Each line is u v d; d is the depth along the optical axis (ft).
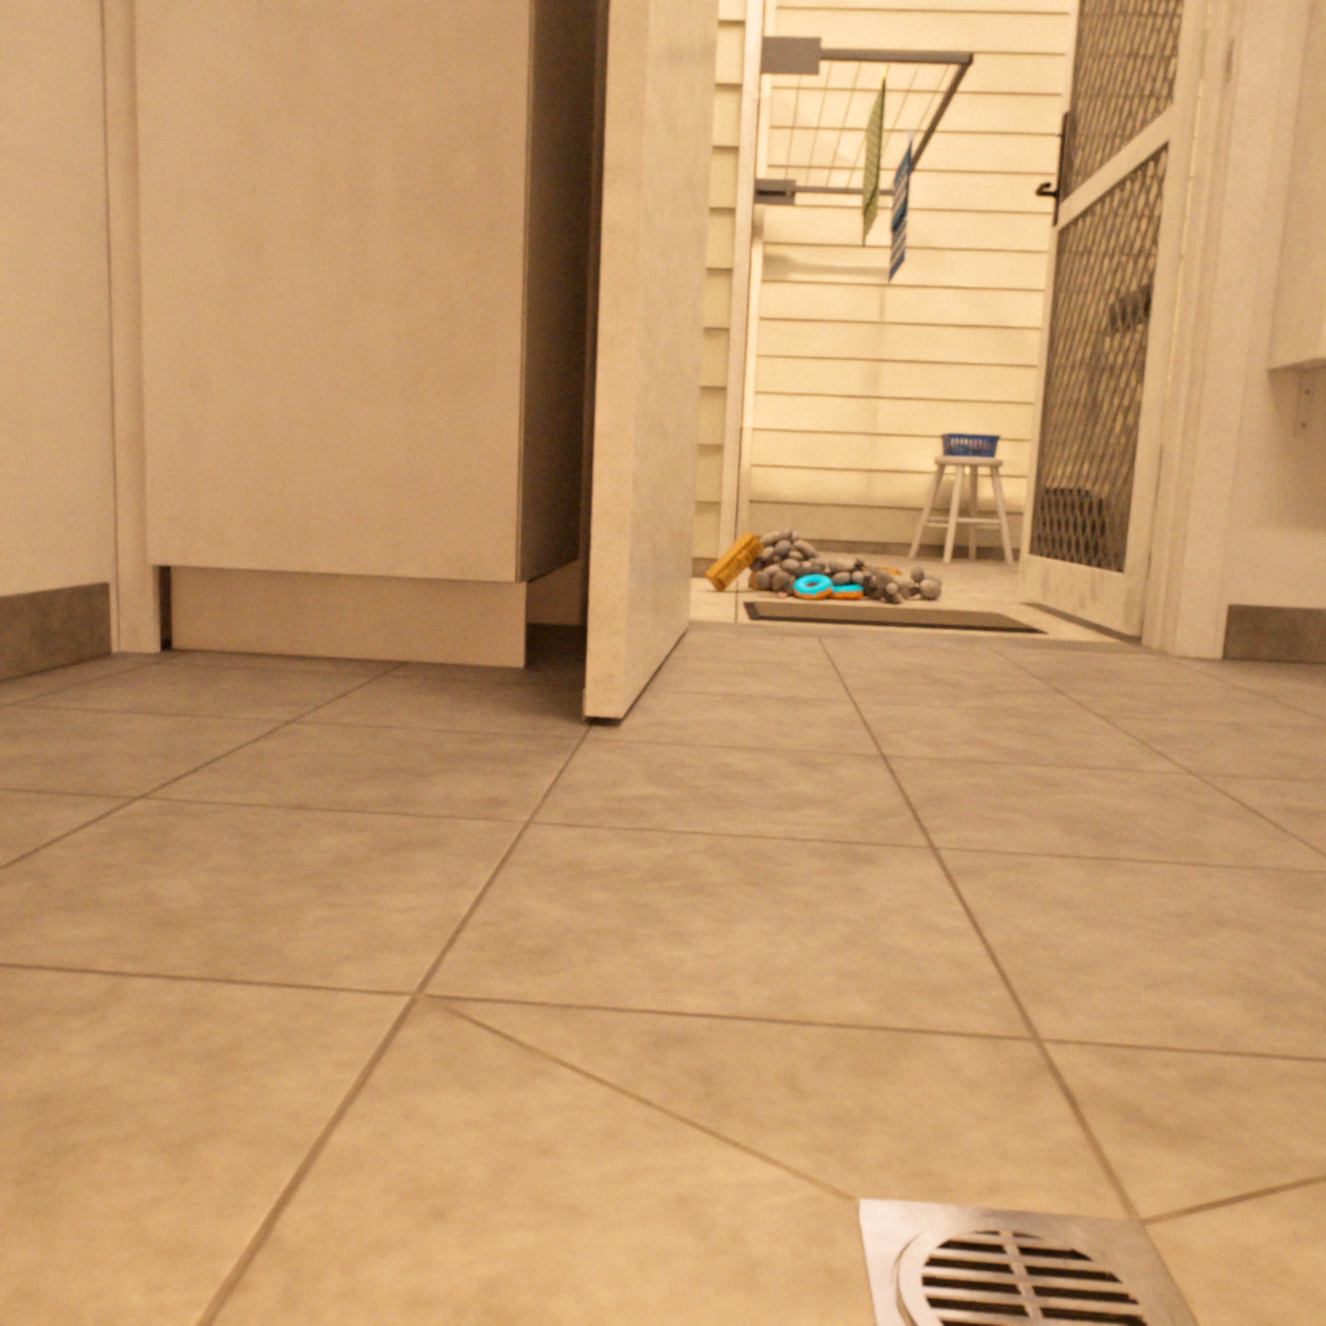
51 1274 1.174
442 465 4.880
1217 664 6.428
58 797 2.855
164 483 4.971
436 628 5.213
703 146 5.896
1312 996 2.000
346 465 4.907
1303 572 6.603
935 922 2.272
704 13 5.510
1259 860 2.781
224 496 4.962
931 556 17.575
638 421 3.947
